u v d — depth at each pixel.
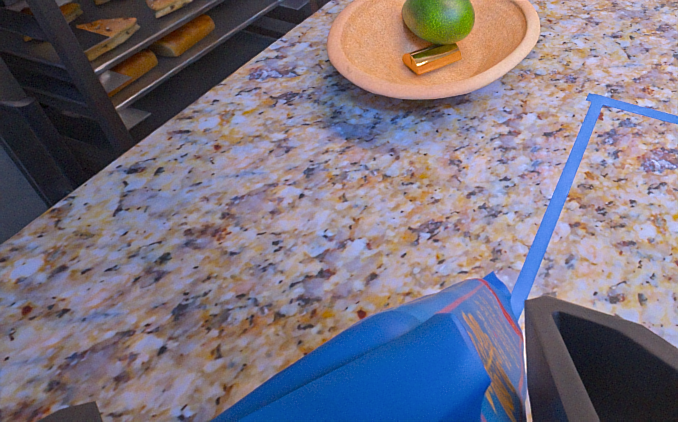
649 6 0.832
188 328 0.402
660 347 0.055
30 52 0.982
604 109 0.633
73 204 0.479
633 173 0.557
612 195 0.532
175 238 0.460
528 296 0.442
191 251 0.452
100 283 0.424
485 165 0.551
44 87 1.031
